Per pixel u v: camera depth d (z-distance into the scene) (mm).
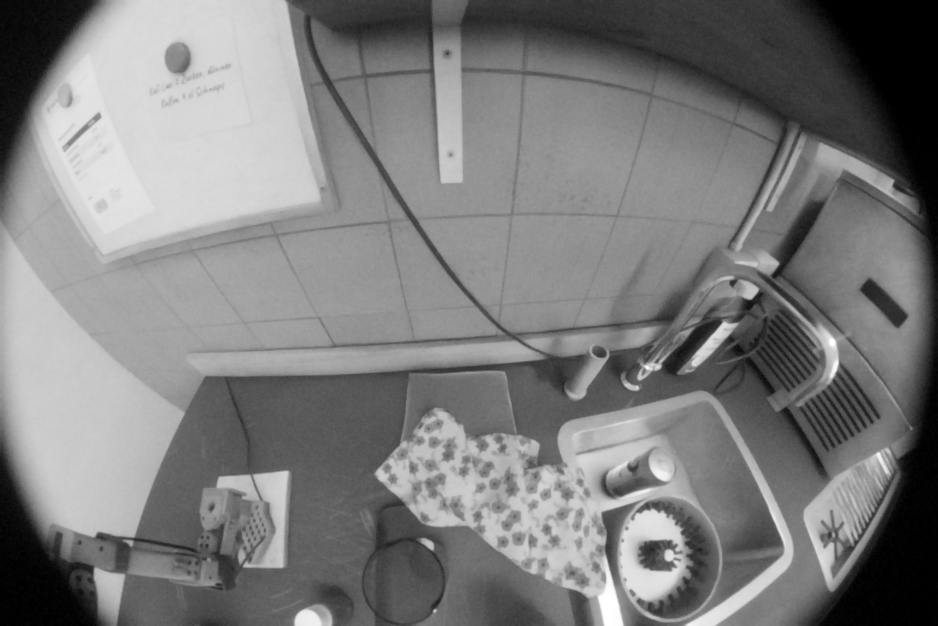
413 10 128
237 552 208
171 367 450
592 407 407
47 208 147
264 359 417
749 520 253
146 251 253
